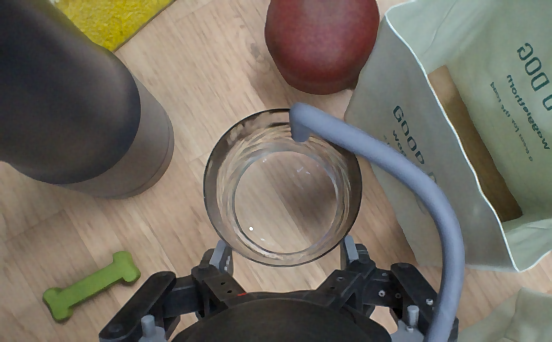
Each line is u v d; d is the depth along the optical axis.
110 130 0.251
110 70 0.246
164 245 0.344
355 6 0.299
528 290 0.337
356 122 0.339
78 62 0.208
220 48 0.357
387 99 0.260
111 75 0.245
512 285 0.349
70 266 0.341
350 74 0.319
